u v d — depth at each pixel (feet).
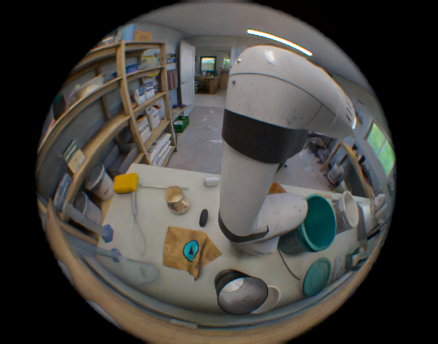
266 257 1.146
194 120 8.690
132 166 1.885
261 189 0.297
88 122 1.677
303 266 0.984
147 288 0.785
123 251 1.024
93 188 1.832
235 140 0.269
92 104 1.527
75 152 1.056
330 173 5.337
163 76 3.114
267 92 0.167
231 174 0.336
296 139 0.253
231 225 0.454
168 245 1.168
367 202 1.462
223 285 0.540
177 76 6.033
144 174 1.792
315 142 6.936
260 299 0.463
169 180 1.751
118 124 2.093
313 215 1.150
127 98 1.972
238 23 1.771
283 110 0.176
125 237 1.152
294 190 1.742
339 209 0.954
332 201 1.283
